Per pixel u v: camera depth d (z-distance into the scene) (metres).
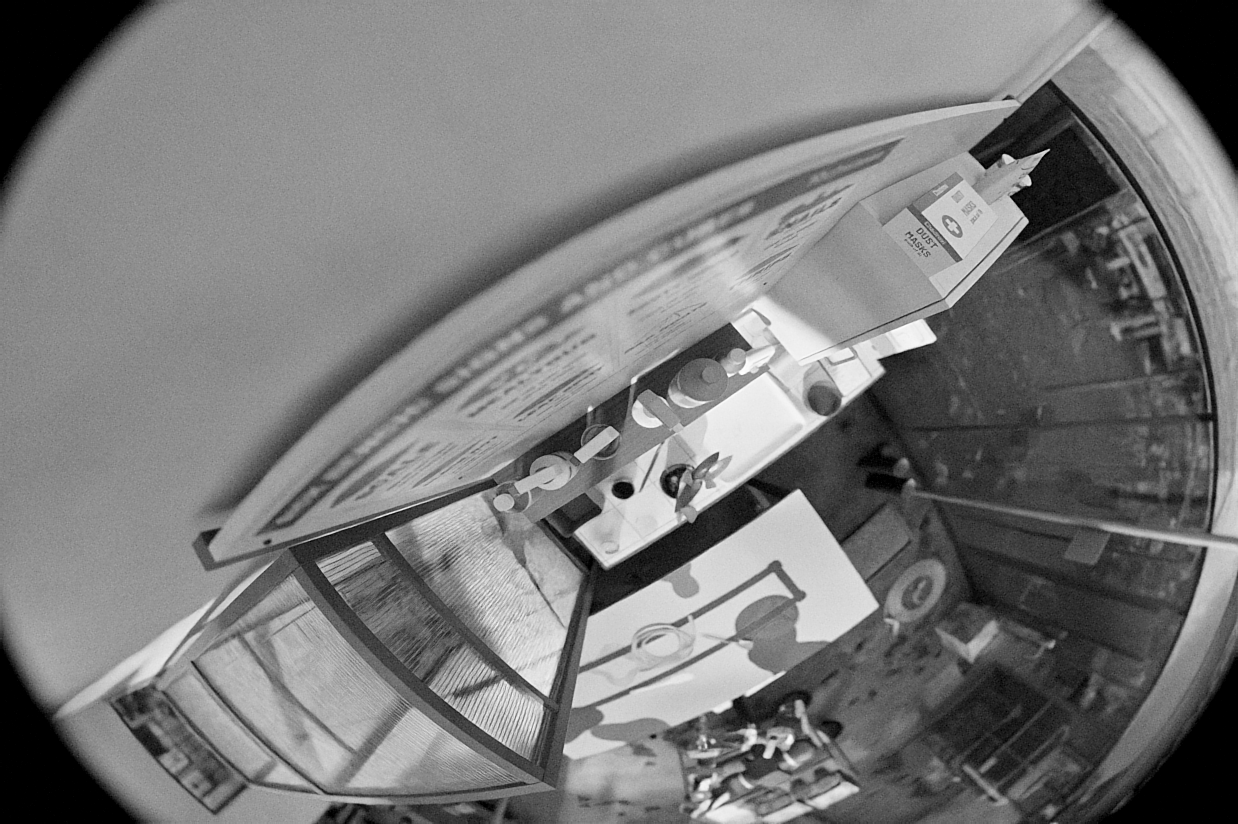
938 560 1.989
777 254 0.416
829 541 1.232
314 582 0.343
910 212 0.313
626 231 0.176
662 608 1.220
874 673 1.943
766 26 0.096
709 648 1.207
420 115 0.087
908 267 0.385
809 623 1.210
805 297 0.644
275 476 0.168
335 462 0.192
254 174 0.062
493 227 0.179
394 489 0.355
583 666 1.203
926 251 0.336
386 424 0.199
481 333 0.183
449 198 0.139
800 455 2.054
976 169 0.384
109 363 0.056
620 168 0.187
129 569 0.119
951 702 1.885
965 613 1.836
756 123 0.195
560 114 0.123
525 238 0.208
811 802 1.048
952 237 0.299
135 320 0.059
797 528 1.236
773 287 0.712
